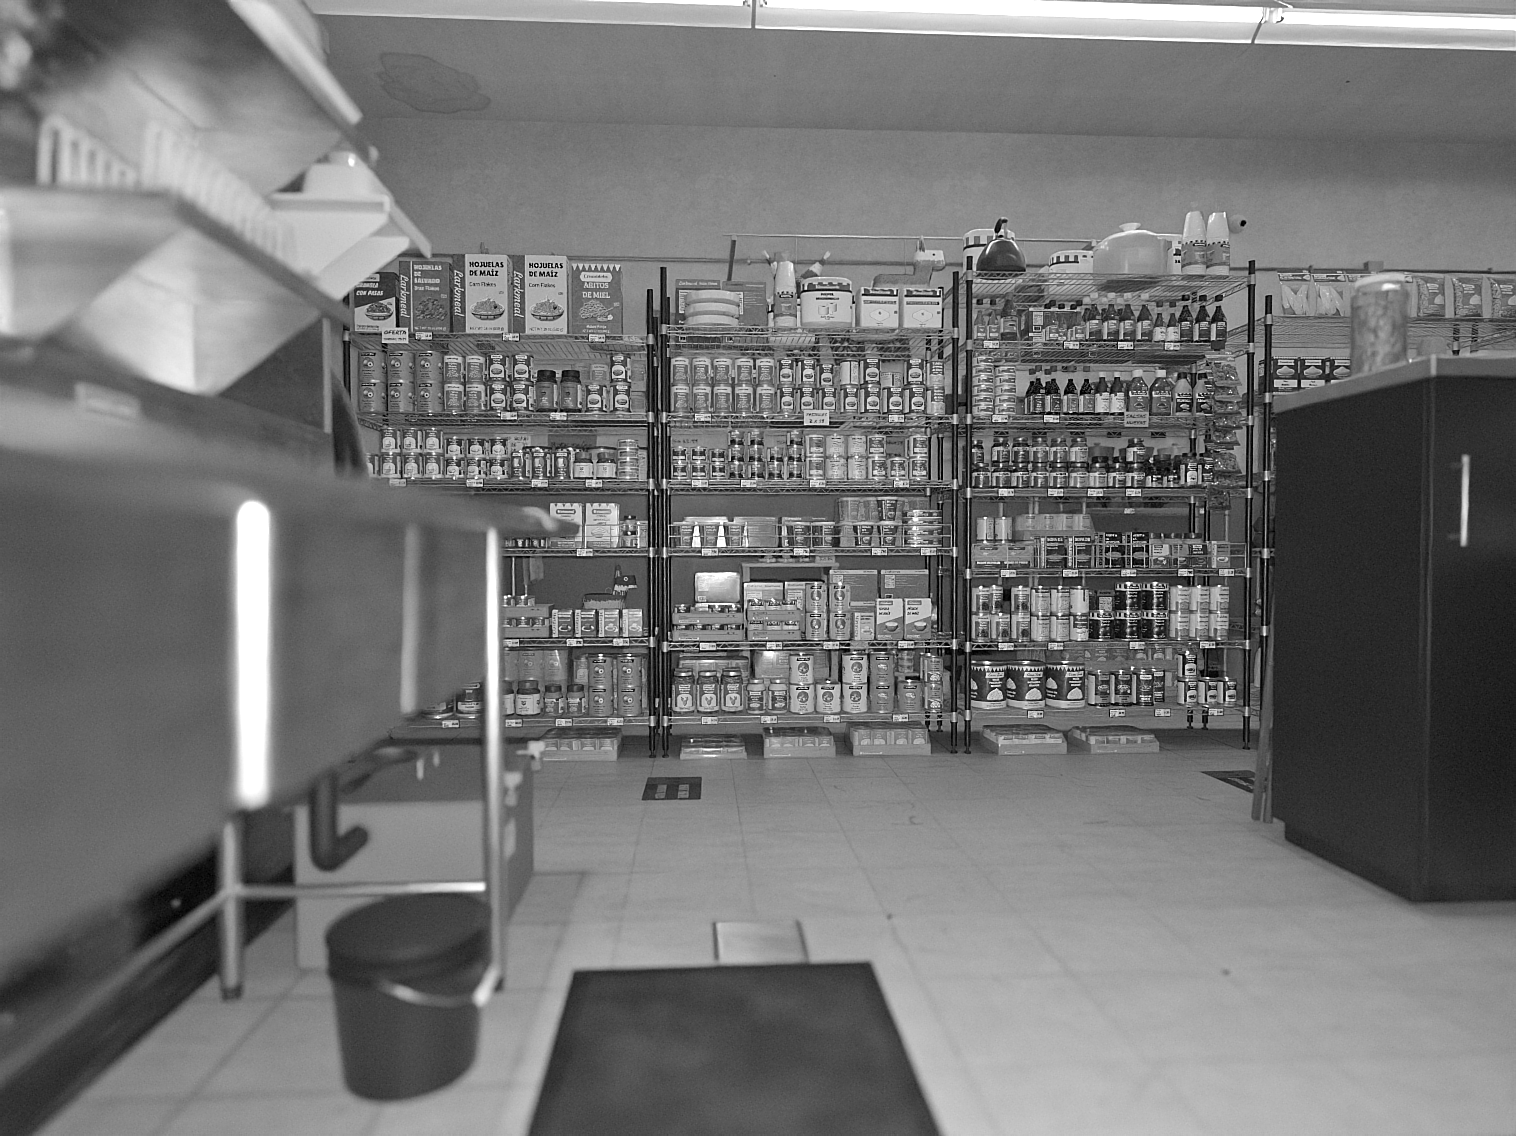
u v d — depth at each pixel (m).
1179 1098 1.370
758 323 3.935
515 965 1.809
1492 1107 1.349
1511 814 2.062
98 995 1.292
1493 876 2.063
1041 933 1.954
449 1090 1.394
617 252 5.458
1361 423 2.242
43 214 1.263
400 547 1.120
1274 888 2.210
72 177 1.259
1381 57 4.730
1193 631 3.726
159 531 0.619
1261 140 5.672
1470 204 5.762
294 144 1.752
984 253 3.603
